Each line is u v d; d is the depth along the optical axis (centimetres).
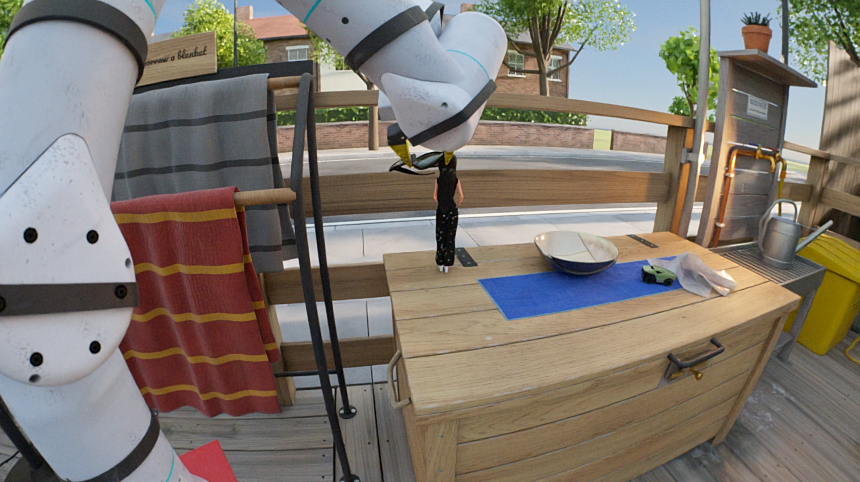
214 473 37.8
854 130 161.9
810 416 86.0
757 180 123.4
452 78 37.0
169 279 59.1
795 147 128.8
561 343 59.1
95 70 14.2
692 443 83.0
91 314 15.3
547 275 85.5
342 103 84.2
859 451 62.7
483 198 107.2
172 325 64.2
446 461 53.4
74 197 13.9
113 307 16.5
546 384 49.6
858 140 168.0
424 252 100.3
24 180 11.2
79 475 17.2
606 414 61.8
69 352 13.6
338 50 35.3
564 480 68.6
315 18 31.3
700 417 77.0
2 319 9.7
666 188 121.9
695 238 135.4
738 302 68.1
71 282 14.0
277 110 83.1
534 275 85.6
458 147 42.0
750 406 100.4
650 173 117.8
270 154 75.4
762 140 116.5
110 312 16.6
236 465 87.7
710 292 73.9
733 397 79.9
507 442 57.4
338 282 106.5
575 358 54.9
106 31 14.1
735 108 107.2
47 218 12.3
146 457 22.8
